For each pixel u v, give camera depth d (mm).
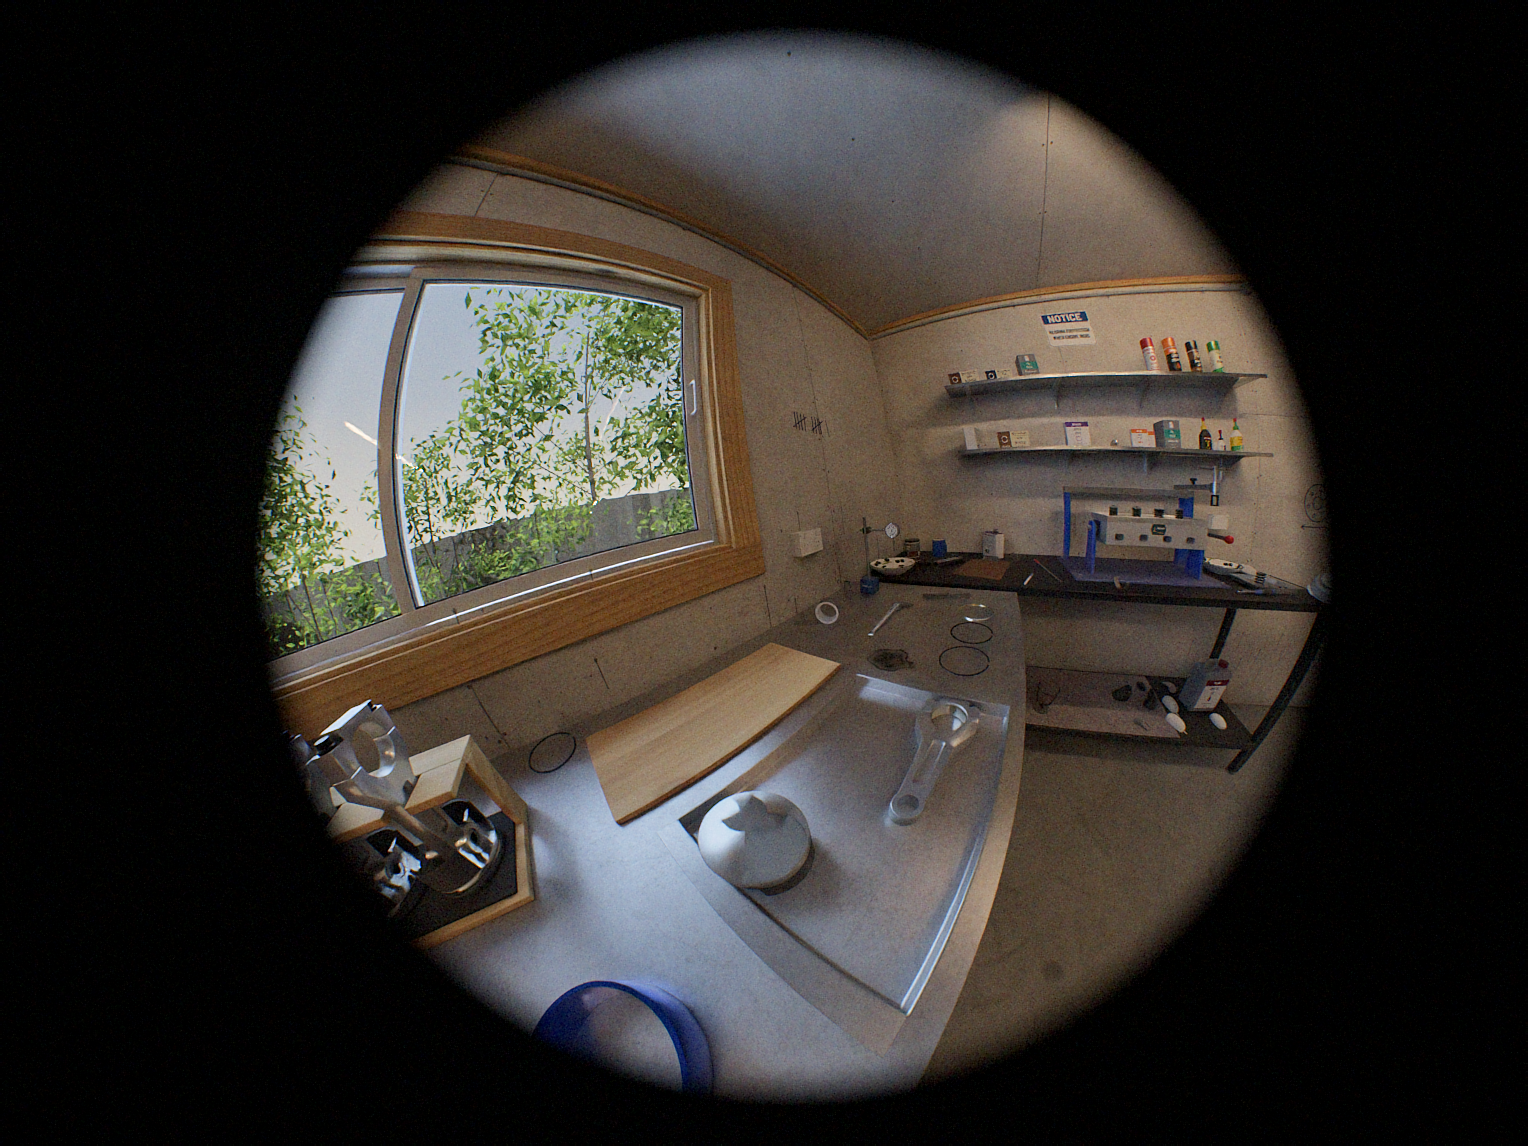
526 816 145
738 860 138
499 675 273
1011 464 1077
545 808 174
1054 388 735
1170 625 479
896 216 399
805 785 277
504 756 232
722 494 674
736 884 118
